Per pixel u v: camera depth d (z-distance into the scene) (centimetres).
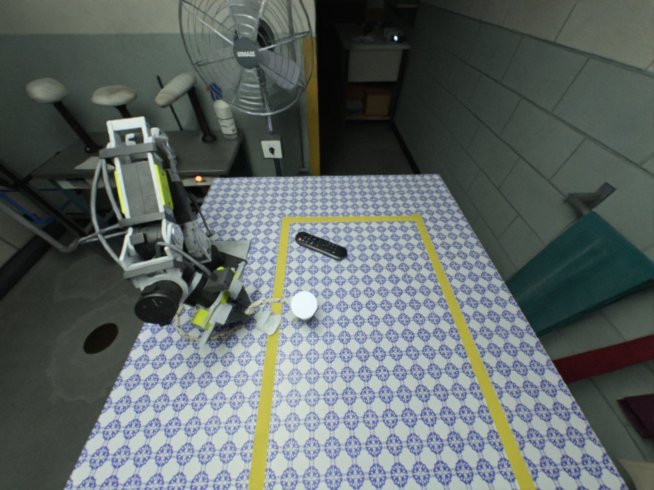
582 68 87.0
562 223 95.9
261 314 63.0
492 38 130.7
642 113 71.3
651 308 70.6
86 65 117.3
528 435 46.7
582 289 78.8
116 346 131.5
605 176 81.0
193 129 143.5
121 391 51.5
